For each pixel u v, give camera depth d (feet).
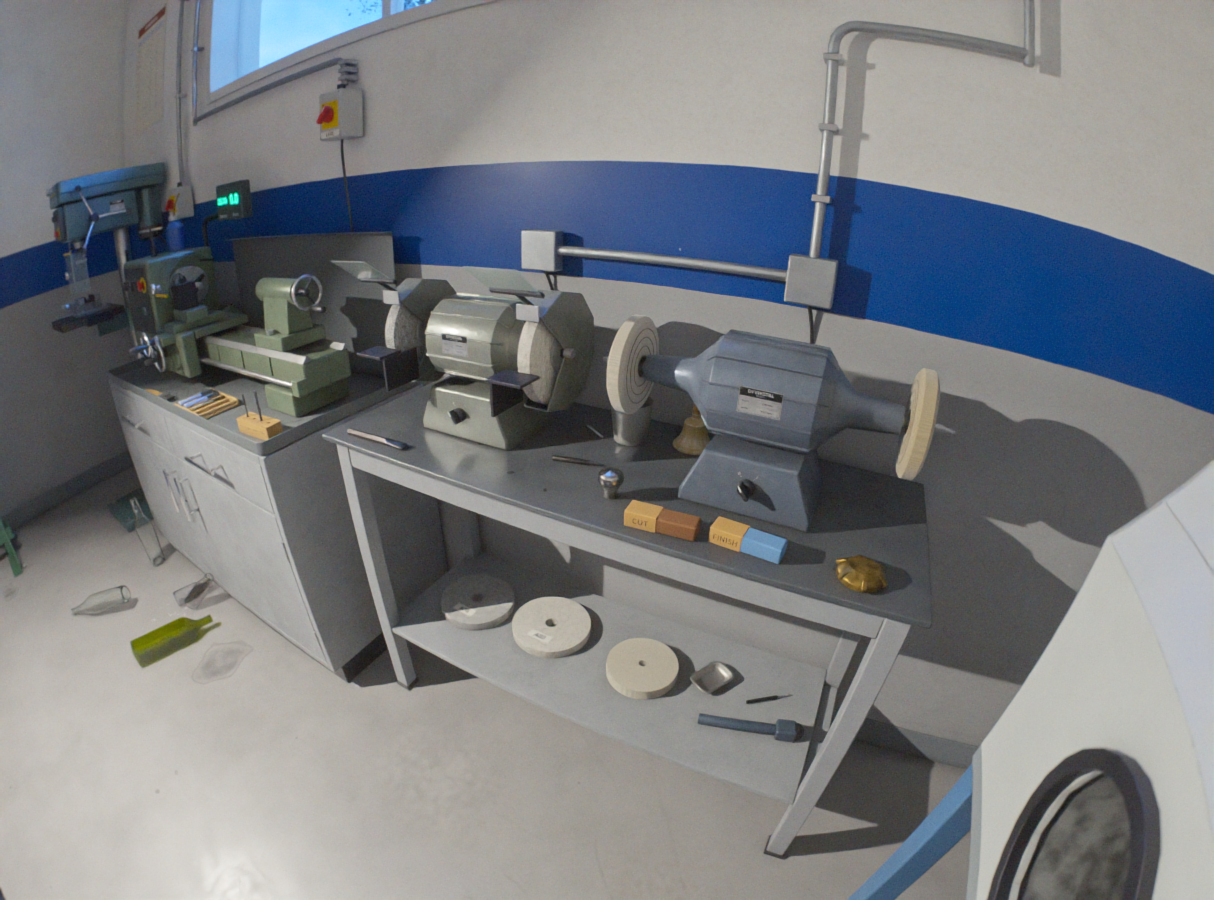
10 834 2.117
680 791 3.923
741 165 2.967
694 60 2.797
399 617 4.415
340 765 3.880
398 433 3.568
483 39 3.265
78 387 6.753
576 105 3.226
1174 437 2.293
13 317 5.323
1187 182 1.737
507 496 2.921
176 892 2.491
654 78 2.945
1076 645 0.980
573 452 3.407
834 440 3.405
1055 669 1.046
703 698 3.852
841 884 3.111
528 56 3.199
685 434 3.460
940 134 2.392
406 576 5.177
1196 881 0.293
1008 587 3.185
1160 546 0.798
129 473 7.798
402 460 3.233
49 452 6.413
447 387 3.442
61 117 4.922
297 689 4.519
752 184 2.988
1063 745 0.871
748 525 2.749
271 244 4.852
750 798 3.847
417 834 3.439
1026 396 2.719
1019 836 0.833
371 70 3.749
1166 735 0.537
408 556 5.148
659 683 3.864
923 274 2.757
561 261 3.691
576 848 3.461
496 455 3.335
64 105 4.872
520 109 3.397
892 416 2.458
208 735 3.855
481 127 3.578
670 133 3.061
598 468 3.235
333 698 4.494
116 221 5.272
